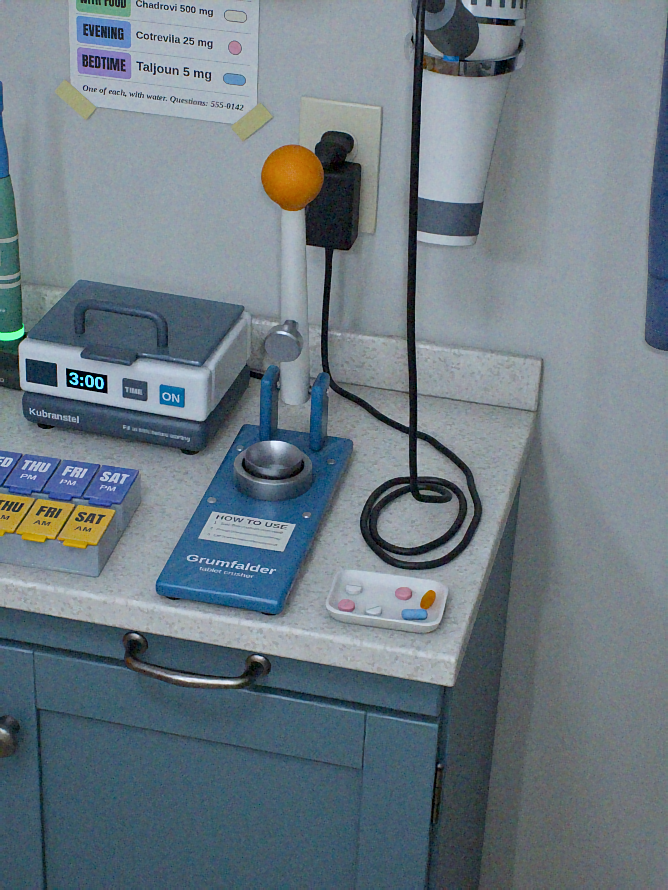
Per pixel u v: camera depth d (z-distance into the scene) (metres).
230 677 1.430
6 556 1.472
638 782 1.883
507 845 1.959
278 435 1.613
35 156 1.715
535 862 1.961
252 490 1.522
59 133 1.698
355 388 1.728
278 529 1.486
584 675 1.838
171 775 1.536
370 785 1.483
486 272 1.664
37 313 1.775
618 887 1.951
